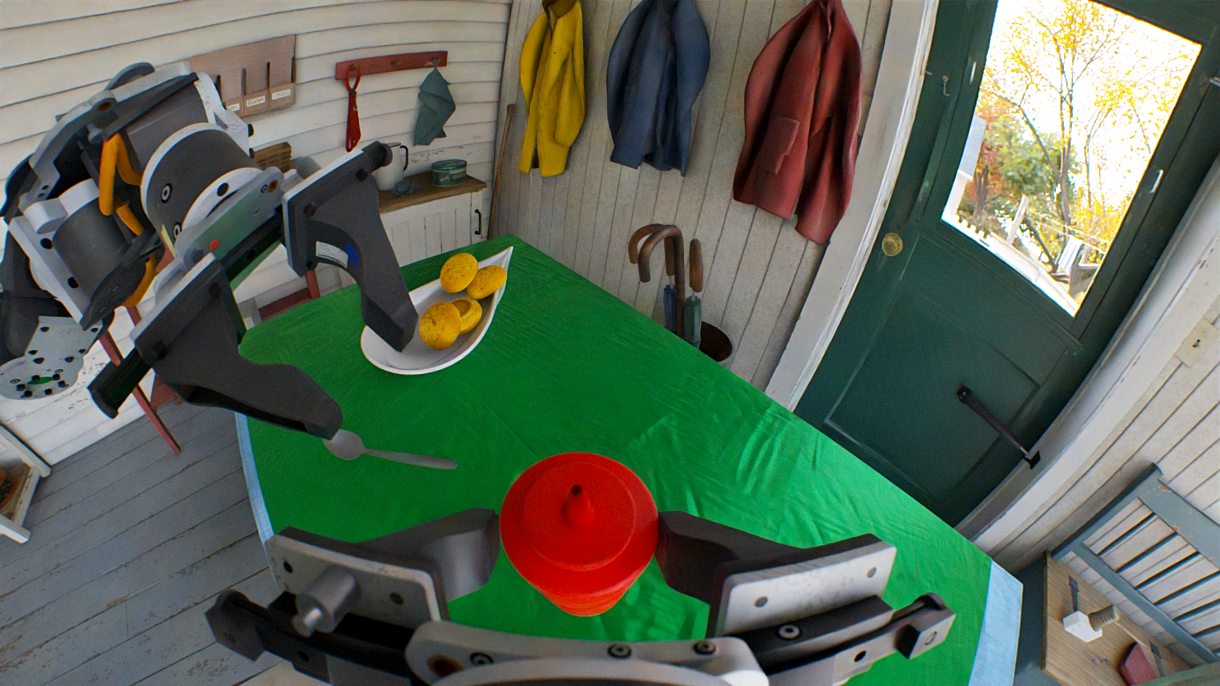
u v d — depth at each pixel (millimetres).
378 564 62
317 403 102
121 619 342
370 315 132
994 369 819
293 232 117
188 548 638
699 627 334
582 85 1276
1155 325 313
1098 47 253
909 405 1078
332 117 1156
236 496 866
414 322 136
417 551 89
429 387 533
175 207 75
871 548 71
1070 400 609
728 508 456
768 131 880
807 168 880
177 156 73
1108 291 449
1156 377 324
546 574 119
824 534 433
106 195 59
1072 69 330
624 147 1156
